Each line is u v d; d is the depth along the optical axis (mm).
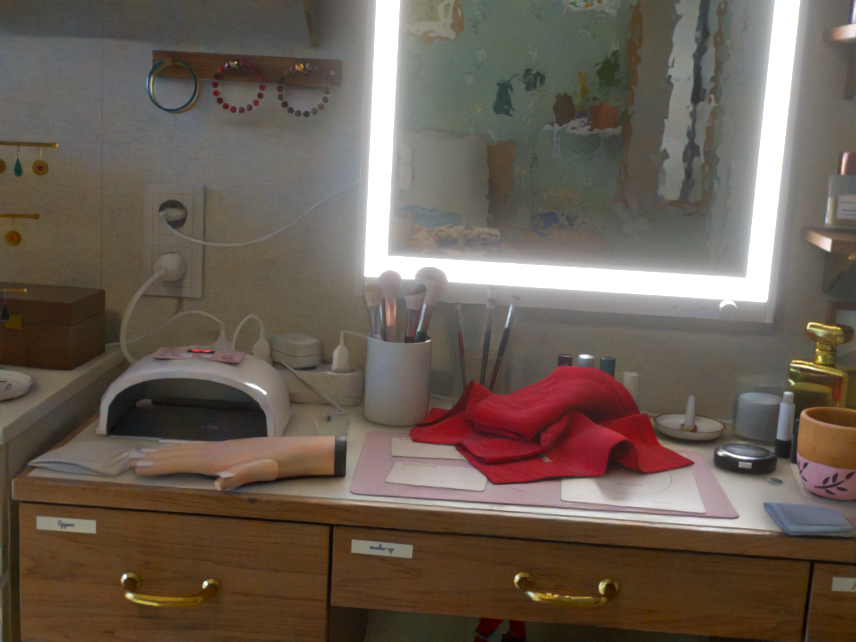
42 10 1592
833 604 1194
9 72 1610
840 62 1537
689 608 1205
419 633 1718
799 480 1355
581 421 1433
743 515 1231
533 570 1209
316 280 1634
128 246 1642
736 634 1207
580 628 1700
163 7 1580
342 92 1585
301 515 1210
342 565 1221
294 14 1571
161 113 1606
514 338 1630
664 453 1412
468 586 1216
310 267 1631
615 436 1333
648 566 1200
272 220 1623
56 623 1254
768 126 1521
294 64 1569
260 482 1251
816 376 1521
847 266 1495
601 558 1202
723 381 1622
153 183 1615
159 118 1608
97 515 1229
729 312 1552
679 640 1694
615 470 1346
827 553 1181
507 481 1283
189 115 1604
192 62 1577
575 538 1195
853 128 1550
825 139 1555
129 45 1592
